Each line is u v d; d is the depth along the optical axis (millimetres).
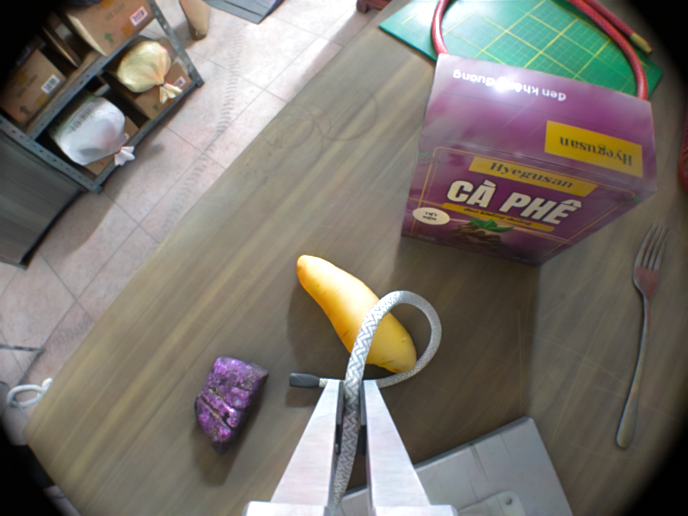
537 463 233
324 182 336
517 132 165
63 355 1329
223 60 1730
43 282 1444
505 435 242
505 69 177
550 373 265
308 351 289
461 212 235
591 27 366
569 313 278
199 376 291
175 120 1637
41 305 1410
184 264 324
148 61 1312
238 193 341
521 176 176
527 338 275
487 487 232
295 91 1614
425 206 242
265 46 1730
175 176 1534
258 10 1796
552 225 215
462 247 297
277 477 261
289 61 1679
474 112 170
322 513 70
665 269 279
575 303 280
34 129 1128
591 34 363
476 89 174
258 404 280
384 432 107
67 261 1462
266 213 332
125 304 317
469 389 268
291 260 315
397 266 304
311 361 286
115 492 265
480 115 169
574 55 354
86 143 1239
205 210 339
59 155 1560
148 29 1896
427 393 271
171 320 308
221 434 253
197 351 298
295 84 1628
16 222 1314
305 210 329
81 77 1175
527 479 231
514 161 166
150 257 329
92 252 1461
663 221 292
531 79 174
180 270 322
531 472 232
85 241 1483
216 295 311
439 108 173
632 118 162
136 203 1513
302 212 328
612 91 167
